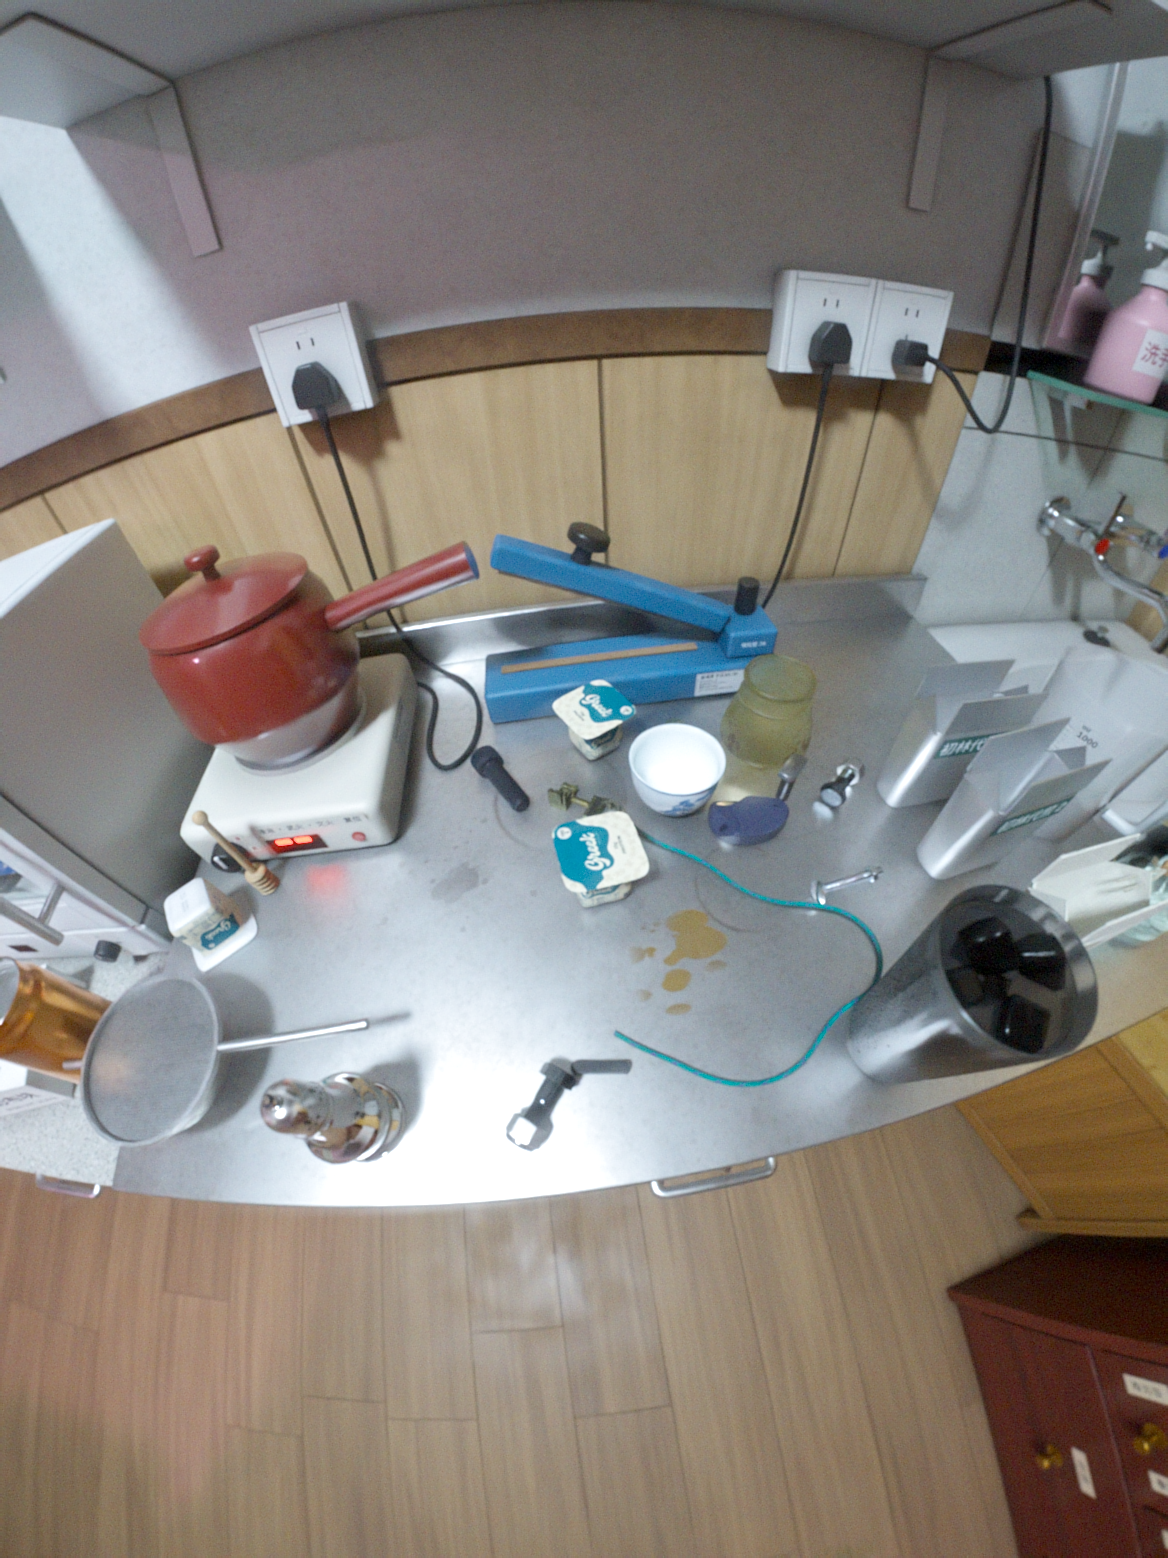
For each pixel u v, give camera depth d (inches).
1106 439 17.74
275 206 10.26
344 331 12.75
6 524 14.83
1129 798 23.76
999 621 26.53
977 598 25.08
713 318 14.52
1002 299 13.58
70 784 12.41
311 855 17.11
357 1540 17.64
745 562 22.44
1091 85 7.18
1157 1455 8.70
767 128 10.04
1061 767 12.64
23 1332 23.17
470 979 14.00
